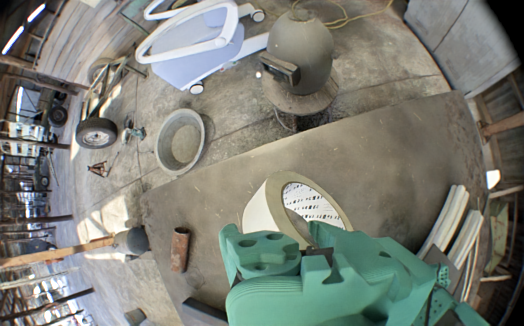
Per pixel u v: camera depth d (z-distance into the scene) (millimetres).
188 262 305
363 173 210
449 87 554
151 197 342
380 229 197
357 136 213
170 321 1383
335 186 224
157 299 1434
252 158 266
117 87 1839
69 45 861
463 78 349
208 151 1219
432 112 160
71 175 2562
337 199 222
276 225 101
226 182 280
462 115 126
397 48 723
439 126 155
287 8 1028
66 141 3009
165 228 326
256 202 128
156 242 336
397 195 189
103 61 1342
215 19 667
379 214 199
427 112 164
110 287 1893
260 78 1101
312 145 236
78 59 1160
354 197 214
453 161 144
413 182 179
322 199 167
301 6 983
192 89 1184
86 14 659
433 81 625
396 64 748
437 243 130
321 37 301
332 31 909
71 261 3065
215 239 285
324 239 89
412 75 704
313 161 235
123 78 1797
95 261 2060
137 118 1555
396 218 188
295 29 302
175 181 317
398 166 190
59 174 3309
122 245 1061
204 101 1251
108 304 2051
